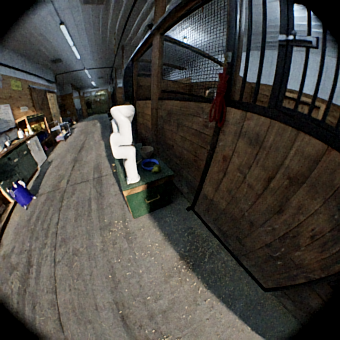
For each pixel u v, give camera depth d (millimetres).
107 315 321
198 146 990
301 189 279
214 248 869
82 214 1070
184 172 1328
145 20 1215
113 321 291
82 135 3847
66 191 1324
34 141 1563
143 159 1190
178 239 967
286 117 280
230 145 612
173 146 1392
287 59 159
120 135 648
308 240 218
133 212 1029
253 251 549
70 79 4408
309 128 204
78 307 296
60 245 688
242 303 384
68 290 379
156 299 496
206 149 914
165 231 1038
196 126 933
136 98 2264
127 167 788
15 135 1163
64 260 584
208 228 1012
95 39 1595
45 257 517
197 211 1141
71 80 4646
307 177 250
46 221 842
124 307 408
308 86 962
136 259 773
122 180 884
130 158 741
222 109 570
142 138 2553
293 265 258
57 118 3886
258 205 510
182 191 1499
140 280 619
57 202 1122
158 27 698
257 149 462
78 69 3410
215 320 317
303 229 255
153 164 1106
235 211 681
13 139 1099
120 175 937
